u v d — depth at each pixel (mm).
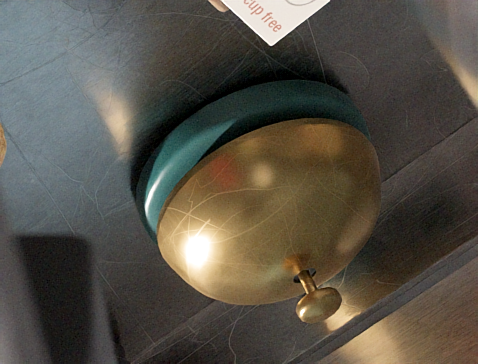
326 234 325
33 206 338
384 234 396
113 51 298
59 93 303
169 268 396
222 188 316
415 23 338
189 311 427
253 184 315
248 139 318
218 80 324
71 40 289
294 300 407
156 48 303
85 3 280
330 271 340
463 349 372
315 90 332
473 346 370
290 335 402
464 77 67
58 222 349
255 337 410
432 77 364
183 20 298
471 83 65
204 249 324
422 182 395
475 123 392
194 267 332
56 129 314
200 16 300
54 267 66
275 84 328
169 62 310
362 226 337
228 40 312
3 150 298
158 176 331
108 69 302
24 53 286
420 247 386
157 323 425
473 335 372
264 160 315
